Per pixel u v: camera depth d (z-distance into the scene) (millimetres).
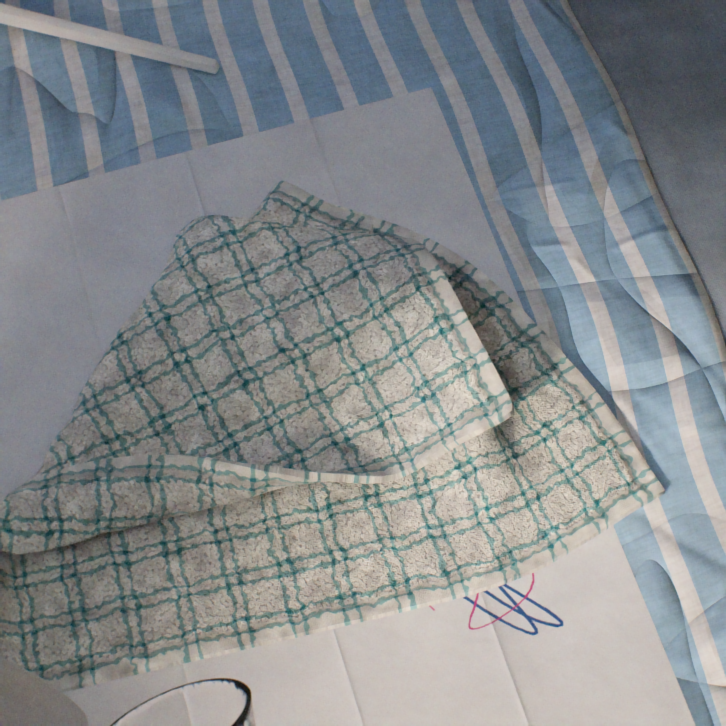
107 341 1024
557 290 1032
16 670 594
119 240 1061
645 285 1031
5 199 1081
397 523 952
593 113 1099
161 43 1143
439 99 1110
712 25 1136
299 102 1113
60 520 933
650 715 895
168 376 985
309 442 975
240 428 978
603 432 977
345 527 951
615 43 1131
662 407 988
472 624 924
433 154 1087
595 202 1064
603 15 1144
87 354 1019
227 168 1087
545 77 1116
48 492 940
